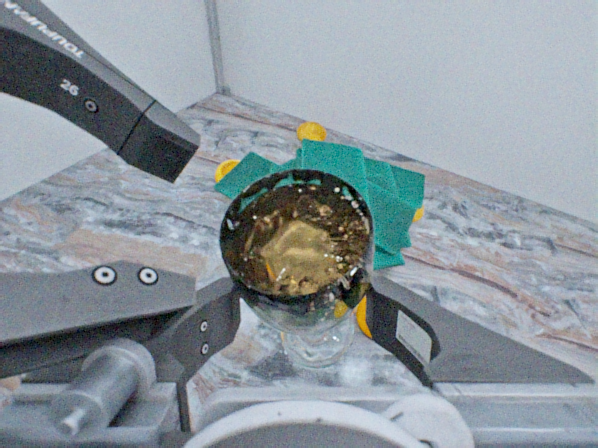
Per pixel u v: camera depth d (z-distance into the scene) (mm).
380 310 133
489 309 466
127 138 122
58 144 582
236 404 56
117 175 610
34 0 109
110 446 68
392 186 565
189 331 113
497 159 638
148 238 509
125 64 628
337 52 666
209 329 126
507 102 568
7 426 68
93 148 644
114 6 565
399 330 123
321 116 786
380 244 445
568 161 578
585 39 468
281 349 401
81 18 529
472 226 588
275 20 690
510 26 501
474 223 594
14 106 500
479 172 674
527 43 504
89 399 60
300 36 685
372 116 717
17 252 471
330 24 637
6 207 531
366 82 675
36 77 107
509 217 614
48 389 76
